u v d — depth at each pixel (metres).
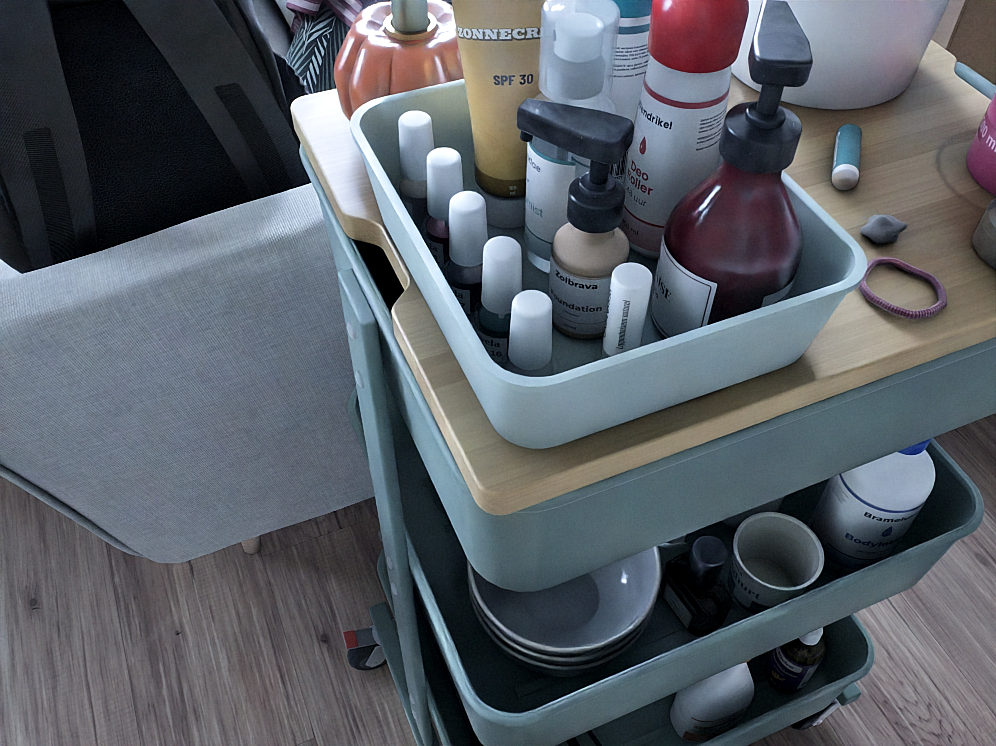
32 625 1.187
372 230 0.521
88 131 0.805
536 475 0.404
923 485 0.717
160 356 0.755
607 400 0.391
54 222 0.745
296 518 1.026
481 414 0.426
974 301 0.478
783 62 0.341
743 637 0.694
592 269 0.415
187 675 1.145
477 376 0.397
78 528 1.282
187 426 0.829
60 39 0.747
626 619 0.724
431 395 0.436
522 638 0.668
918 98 0.603
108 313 0.709
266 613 1.201
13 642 1.171
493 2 0.423
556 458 0.410
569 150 0.382
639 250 0.485
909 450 0.697
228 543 1.021
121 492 0.866
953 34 1.056
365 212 0.521
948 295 0.481
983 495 1.331
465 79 0.450
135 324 0.721
